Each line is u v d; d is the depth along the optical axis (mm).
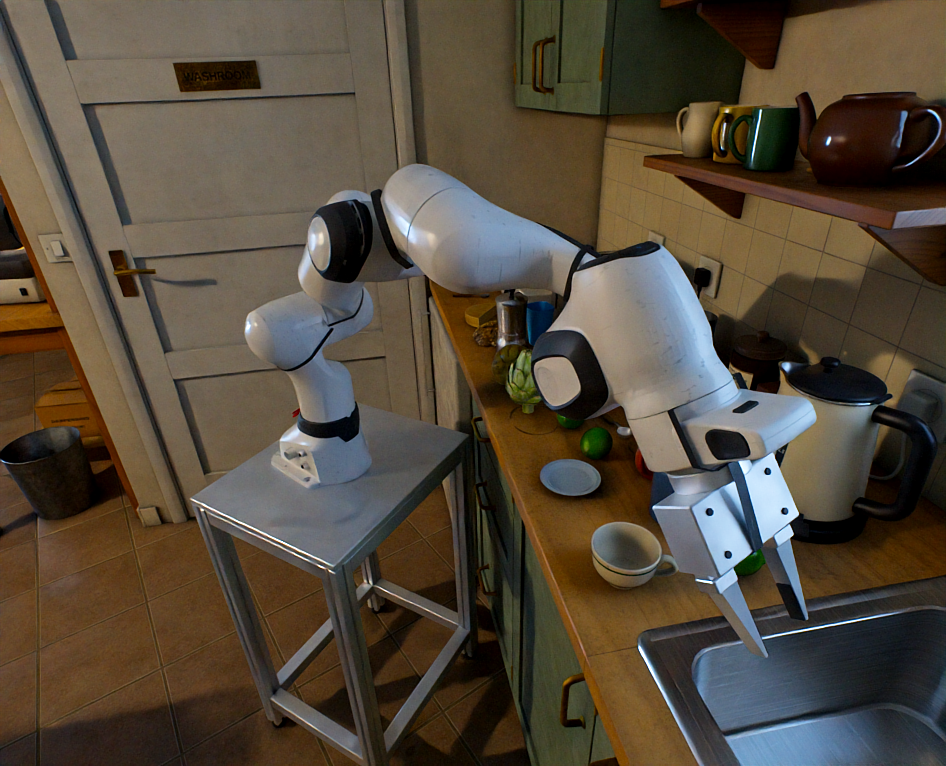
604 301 432
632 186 1691
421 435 1310
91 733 1520
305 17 1568
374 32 1600
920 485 704
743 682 694
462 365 1391
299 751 1452
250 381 2052
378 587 1743
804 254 1050
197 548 2121
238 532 1096
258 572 2003
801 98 856
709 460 407
